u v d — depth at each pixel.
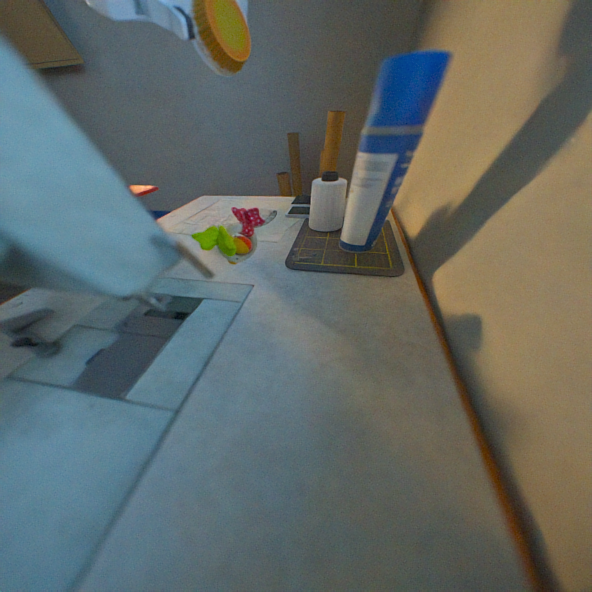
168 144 0.926
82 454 0.126
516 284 0.133
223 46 0.208
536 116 0.139
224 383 0.159
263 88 0.705
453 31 0.300
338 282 0.249
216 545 0.098
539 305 0.117
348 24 0.559
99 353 0.181
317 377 0.160
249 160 0.935
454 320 0.189
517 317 0.129
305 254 0.297
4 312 0.230
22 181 0.069
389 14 0.536
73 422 0.140
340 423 0.135
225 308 0.220
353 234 0.263
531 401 0.113
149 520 0.105
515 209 0.144
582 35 0.118
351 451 0.124
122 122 0.872
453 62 0.282
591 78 0.110
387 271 0.258
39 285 0.118
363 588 0.088
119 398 0.154
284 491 0.112
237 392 0.153
